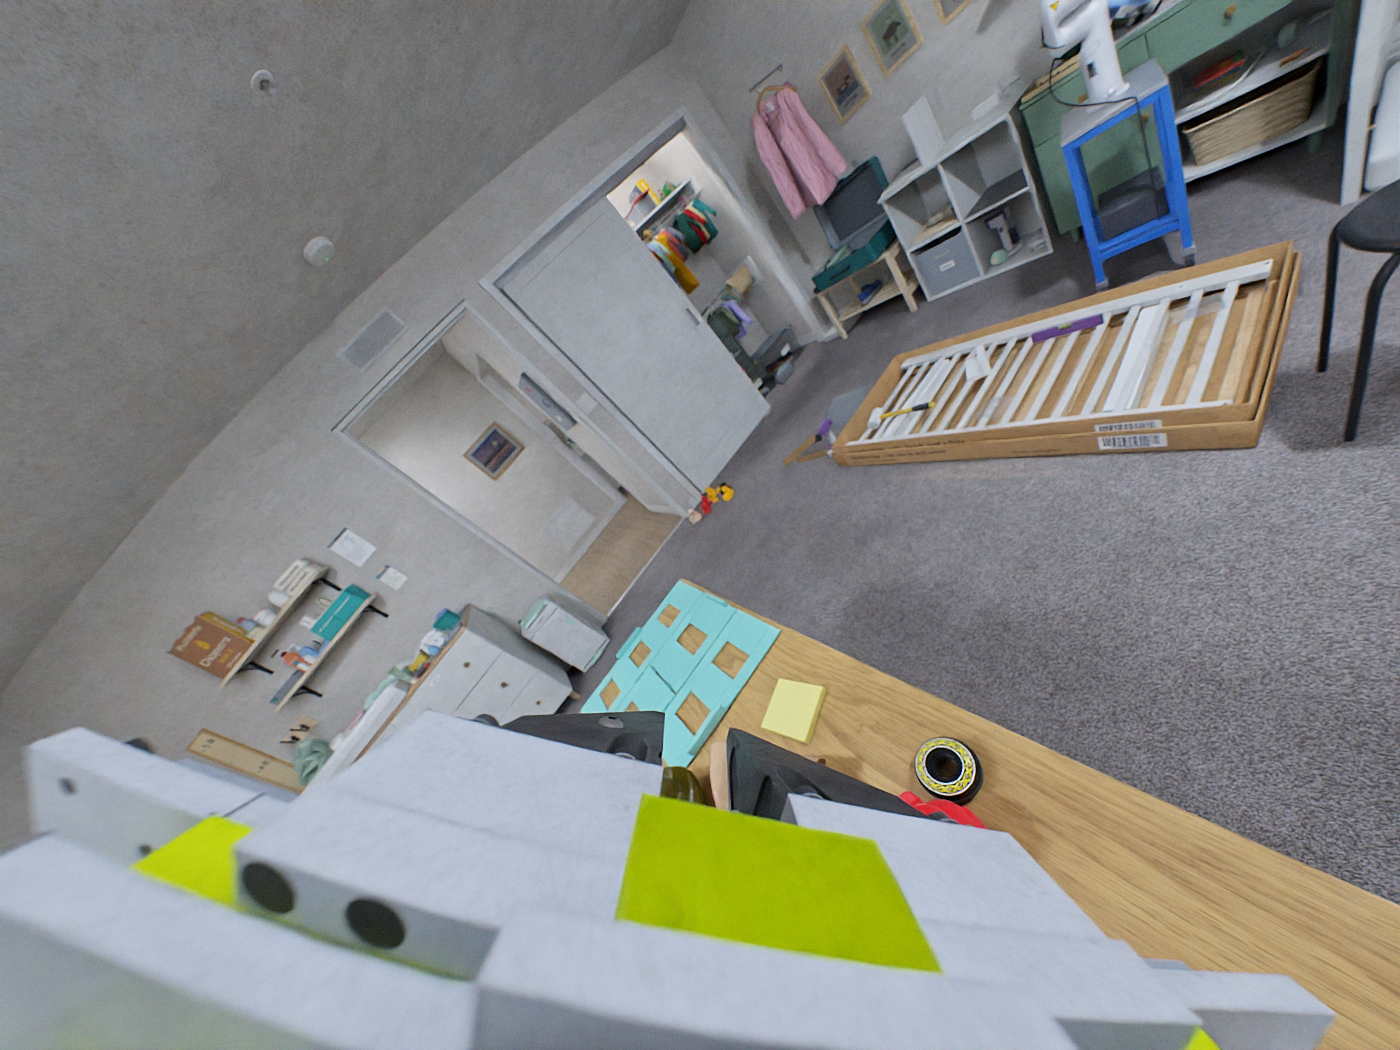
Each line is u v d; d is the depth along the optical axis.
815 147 2.348
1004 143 2.009
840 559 1.714
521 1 1.394
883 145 2.381
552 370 2.584
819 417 2.705
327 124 1.188
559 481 4.496
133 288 1.040
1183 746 0.705
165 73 0.750
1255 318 1.035
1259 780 0.608
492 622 2.549
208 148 0.946
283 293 1.591
